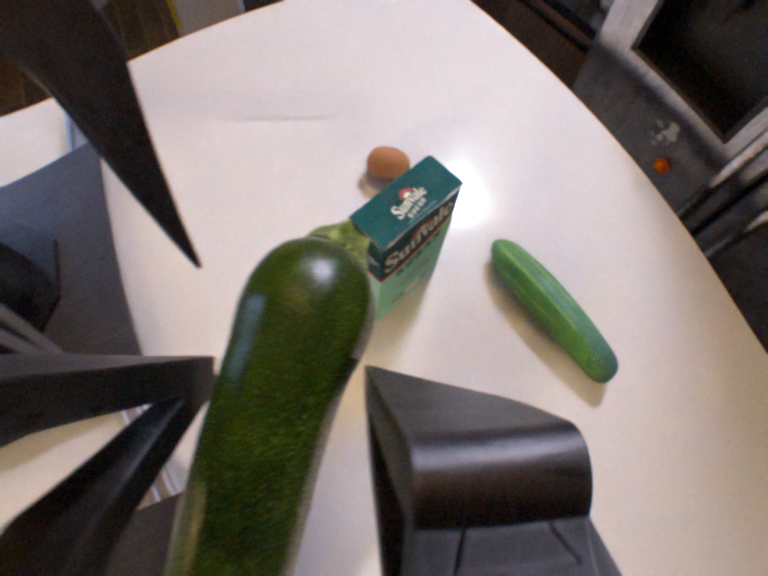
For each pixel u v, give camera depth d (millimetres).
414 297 467
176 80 591
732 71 513
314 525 365
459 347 447
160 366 84
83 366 61
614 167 566
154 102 570
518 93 611
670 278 498
